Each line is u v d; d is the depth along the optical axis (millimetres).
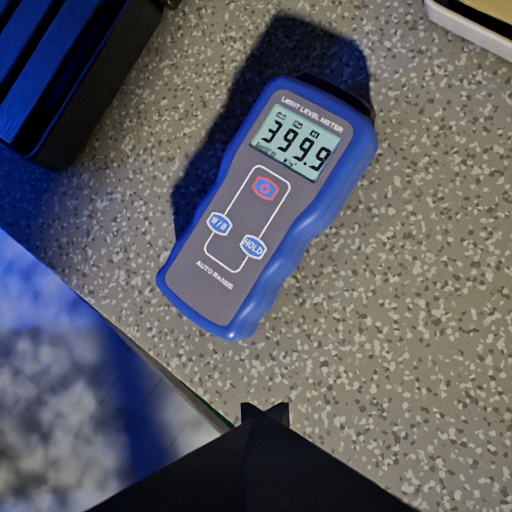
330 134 249
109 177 323
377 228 267
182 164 309
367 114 253
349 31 294
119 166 323
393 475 243
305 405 261
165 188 310
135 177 318
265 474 59
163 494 54
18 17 321
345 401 256
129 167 320
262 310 256
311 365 264
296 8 307
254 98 303
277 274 249
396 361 252
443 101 270
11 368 428
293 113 257
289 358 268
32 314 432
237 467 61
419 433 243
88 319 415
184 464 62
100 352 406
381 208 269
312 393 261
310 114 254
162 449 376
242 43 313
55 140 305
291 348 269
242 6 318
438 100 271
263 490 55
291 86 260
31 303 434
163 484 56
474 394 239
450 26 266
